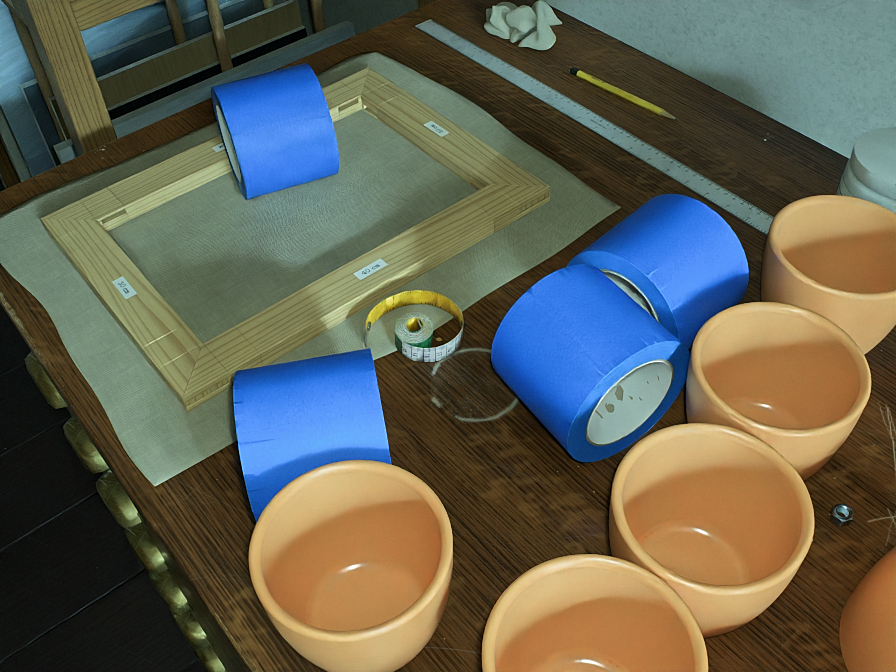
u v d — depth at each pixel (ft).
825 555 2.029
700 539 2.040
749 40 3.224
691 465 1.964
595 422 2.232
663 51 3.578
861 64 2.918
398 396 2.397
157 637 5.002
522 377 2.135
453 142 3.058
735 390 2.278
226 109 2.718
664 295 2.155
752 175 2.978
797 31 3.048
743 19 3.199
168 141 3.242
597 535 2.091
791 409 2.244
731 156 3.052
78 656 4.937
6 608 5.146
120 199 2.921
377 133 3.214
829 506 2.116
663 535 2.050
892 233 2.337
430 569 1.920
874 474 2.170
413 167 3.068
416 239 2.726
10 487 5.725
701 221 2.277
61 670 4.884
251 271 2.741
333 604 1.969
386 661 1.717
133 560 5.339
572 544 2.078
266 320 2.519
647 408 2.224
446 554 1.707
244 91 2.758
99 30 4.909
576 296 2.105
